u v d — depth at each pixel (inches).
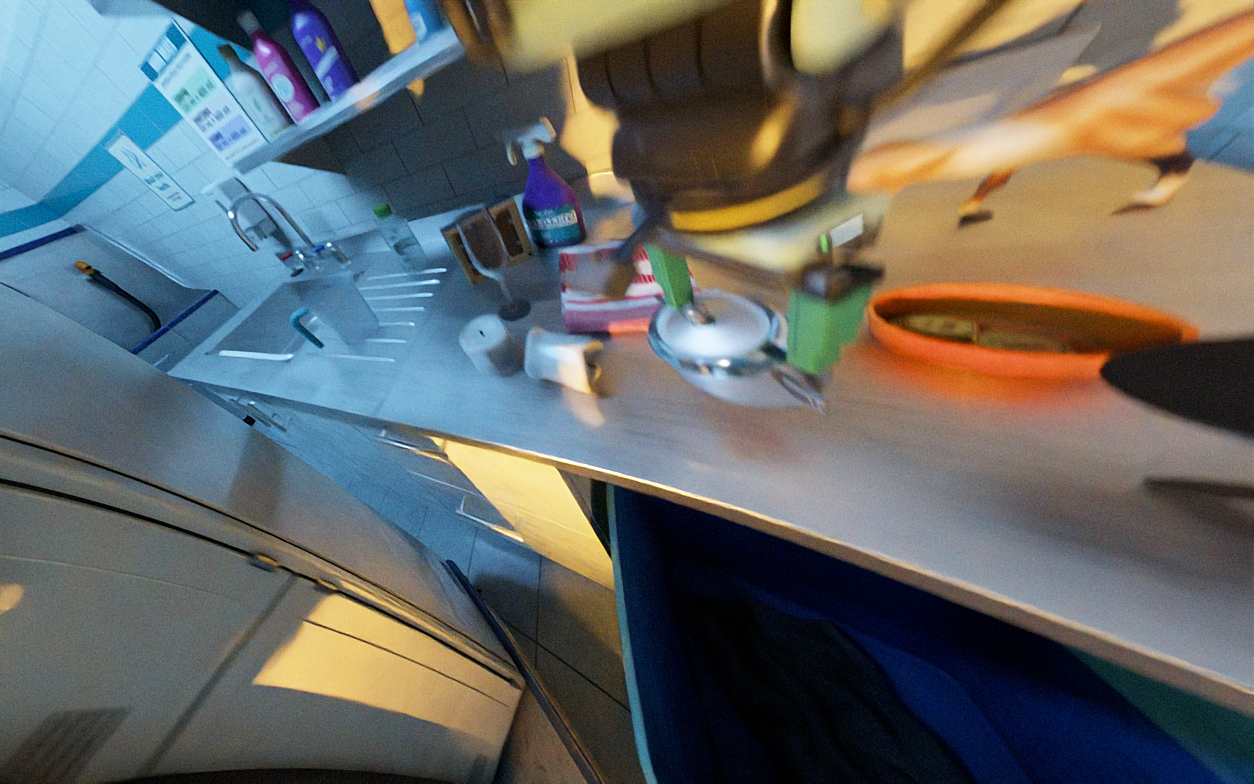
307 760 15.80
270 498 15.25
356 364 25.73
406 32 25.24
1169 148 13.56
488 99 26.18
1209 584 9.23
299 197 42.84
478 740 24.84
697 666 30.93
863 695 28.31
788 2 3.95
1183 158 13.78
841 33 4.19
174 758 12.37
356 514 23.32
